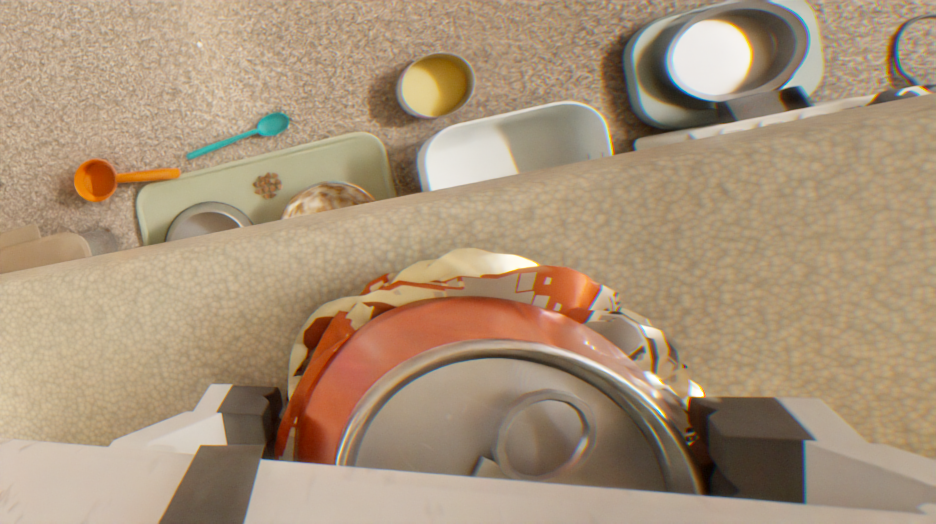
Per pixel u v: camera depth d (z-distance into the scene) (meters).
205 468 0.101
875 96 0.684
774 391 0.133
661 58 0.840
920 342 0.125
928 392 0.125
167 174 1.027
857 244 0.126
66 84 1.096
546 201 0.141
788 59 0.787
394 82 0.948
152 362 0.171
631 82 0.848
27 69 1.114
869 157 0.124
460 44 0.918
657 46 0.845
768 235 0.130
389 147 0.959
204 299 0.166
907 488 0.084
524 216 0.143
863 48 0.792
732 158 0.131
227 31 1.010
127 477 0.107
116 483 0.106
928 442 0.126
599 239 0.139
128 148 1.076
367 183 0.970
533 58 0.894
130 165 1.078
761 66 0.813
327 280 0.156
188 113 1.041
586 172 0.141
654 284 0.137
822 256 0.128
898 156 0.123
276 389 0.149
